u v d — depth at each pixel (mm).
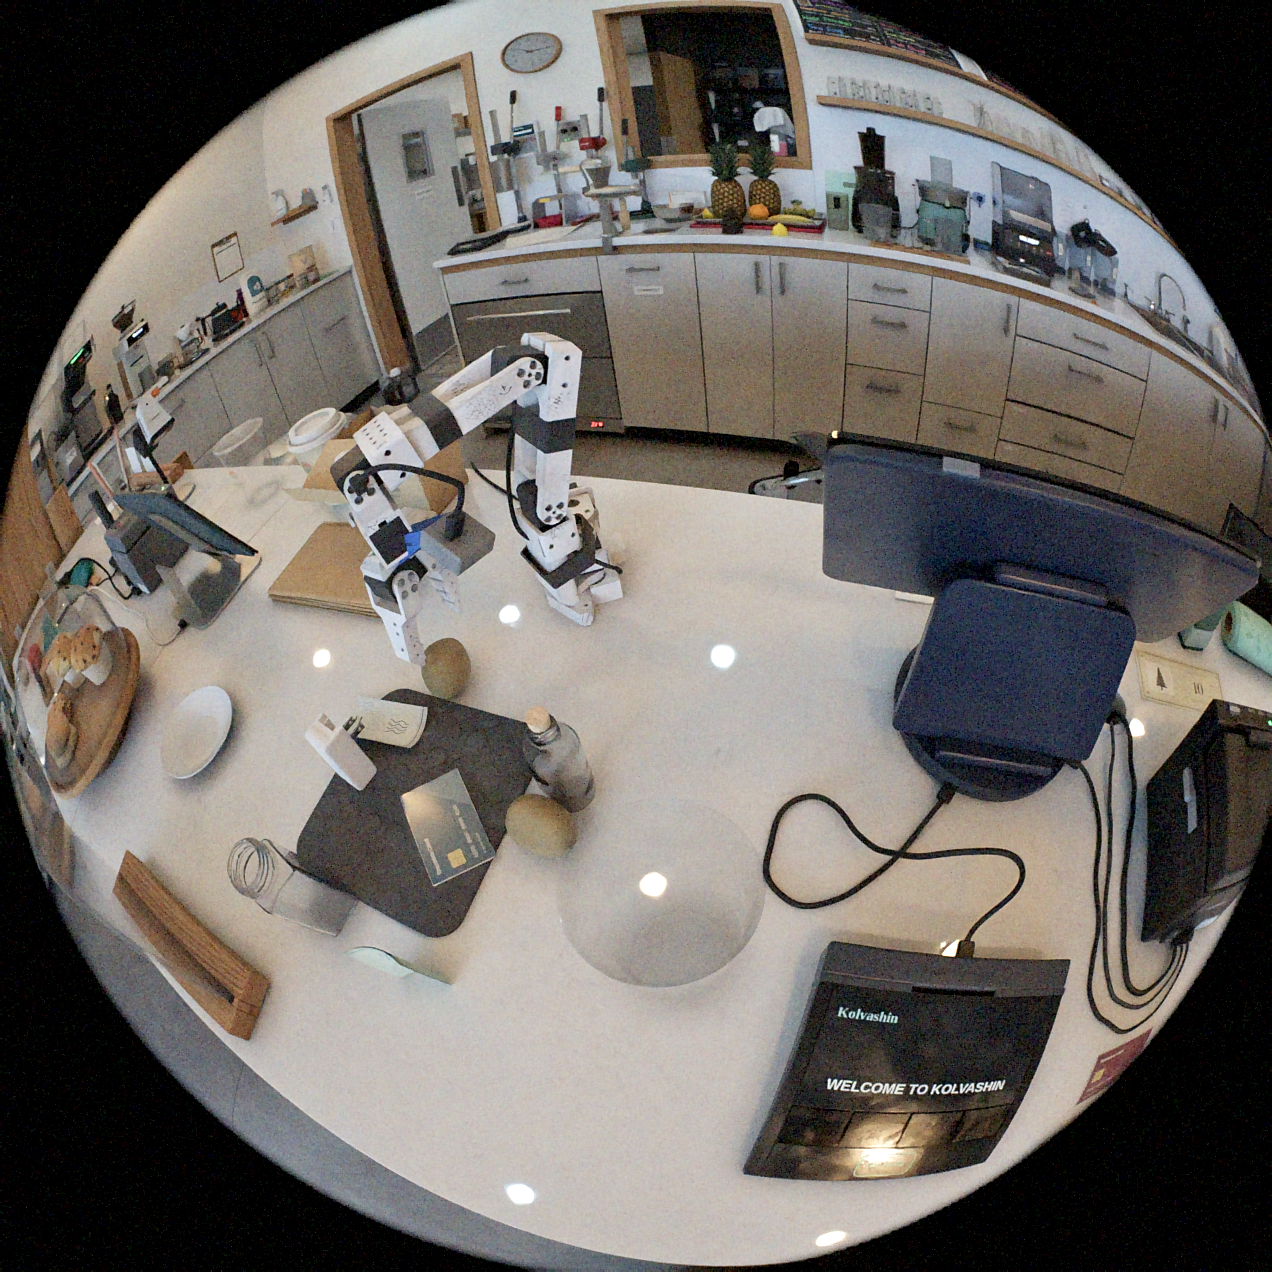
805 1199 209
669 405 2291
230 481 914
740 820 414
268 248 2630
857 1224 172
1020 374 1651
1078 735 358
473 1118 273
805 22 1142
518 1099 285
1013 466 253
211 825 437
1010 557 325
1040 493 247
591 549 513
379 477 371
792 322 1865
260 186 2260
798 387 2048
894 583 435
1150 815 330
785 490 1744
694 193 1985
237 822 439
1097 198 1230
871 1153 216
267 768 479
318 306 2680
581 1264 542
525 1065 303
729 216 1648
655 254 1825
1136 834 334
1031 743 377
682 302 1942
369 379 3271
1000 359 1648
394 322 3175
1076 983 271
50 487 1598
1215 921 225
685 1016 322
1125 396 1477
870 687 475
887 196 1557
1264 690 361
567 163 2102
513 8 1280
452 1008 333
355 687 536
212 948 321
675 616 552
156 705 549
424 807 438
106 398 1780
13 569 705
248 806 451
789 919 359
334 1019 320
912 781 413
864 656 497
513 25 1416
